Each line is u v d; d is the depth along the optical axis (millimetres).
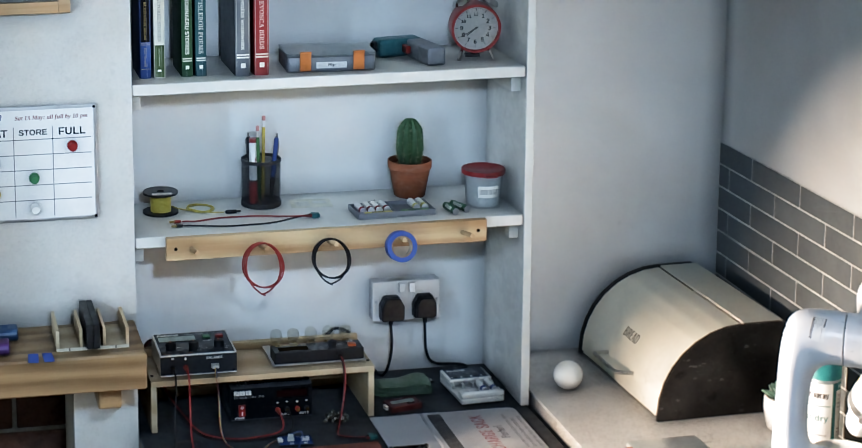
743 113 3711
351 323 3757
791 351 2647
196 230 3451
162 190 3574
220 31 3607
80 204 3366
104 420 3456
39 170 3343
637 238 3824
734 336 3448
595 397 3574
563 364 3599
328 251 3722
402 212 3516
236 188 3668
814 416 3269
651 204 3815
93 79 3338
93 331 3256
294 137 3668
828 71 3360
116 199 3384
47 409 3656
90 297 3409
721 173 3818
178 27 3436
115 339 3307
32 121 3325
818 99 3402
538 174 3764
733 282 3783
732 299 3590
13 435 3655
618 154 3784
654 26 3747
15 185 3341
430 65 3481
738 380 3466
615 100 3762
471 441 3414
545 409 3528
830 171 3368
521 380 3577
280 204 3604
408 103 3693
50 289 3394
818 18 3389
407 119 3635
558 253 3802
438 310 3744
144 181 3636
